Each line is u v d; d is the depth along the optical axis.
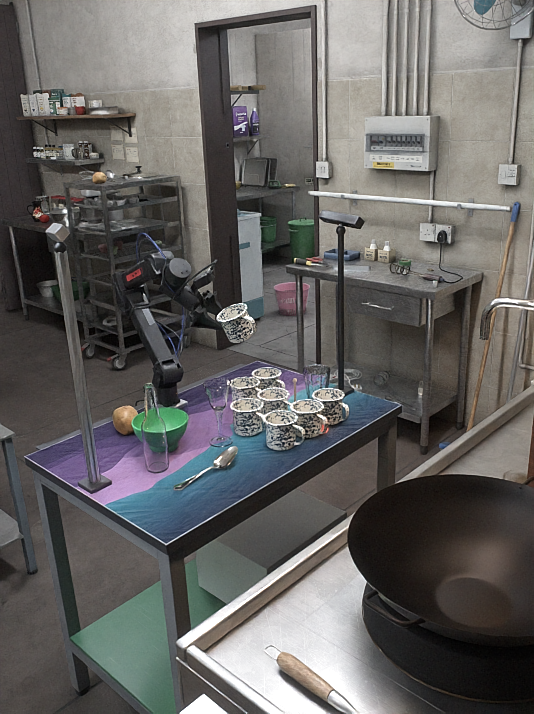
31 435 3.772
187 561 2.689
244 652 1.174
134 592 2.530
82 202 4.575
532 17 2.858
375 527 1.303
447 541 1.341
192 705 1.050
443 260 3.490
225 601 2.115
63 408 4.093
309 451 1.791
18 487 2.524
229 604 1.236
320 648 1.176
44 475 1.767
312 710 1.057
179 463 1.758
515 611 1.197
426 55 3.216
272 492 1.681
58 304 5.503
